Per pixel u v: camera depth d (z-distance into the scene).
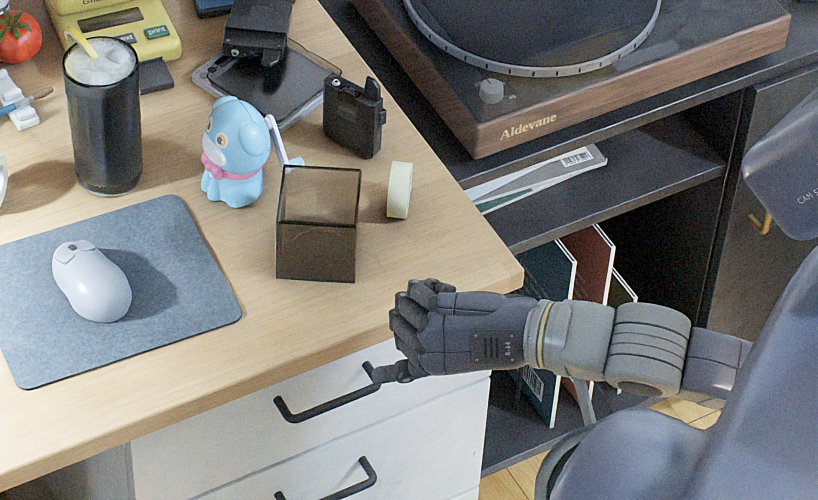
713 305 2.587
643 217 2.667
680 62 2.245
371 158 2.078
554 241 2.463
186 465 1.951
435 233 2.012
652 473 1.290
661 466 1.294
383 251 1.992
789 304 1.368
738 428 1.291
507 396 2.690
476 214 2.033
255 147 1.972
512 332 1.760
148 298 1.933
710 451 1.284
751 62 2.334
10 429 1.821
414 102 2.264
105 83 1.932
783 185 1.270
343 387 1.997
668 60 2.233
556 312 1.755
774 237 2.554
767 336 1.349
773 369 1.326
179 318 1.917
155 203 2.022
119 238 1.986
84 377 1.866
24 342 1.889
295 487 2.068
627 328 1.730
